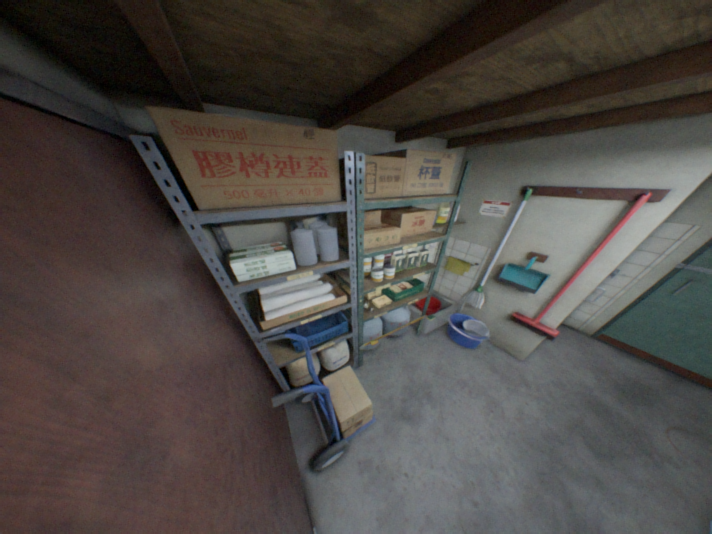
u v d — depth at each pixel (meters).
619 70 0.465
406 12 0.314
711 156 0.729
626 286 1.596
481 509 0.899
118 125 0.438
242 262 0.682
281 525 0.544
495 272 1.564
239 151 0.524
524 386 1.432
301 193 0.665
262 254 0.749
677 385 1.439
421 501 0.922
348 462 1.048
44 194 0.229
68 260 0.228
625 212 0.934
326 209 0.714
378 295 1.484
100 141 0.373
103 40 0.378
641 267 1.502
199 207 0.541
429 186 1.010
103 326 0.241
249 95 0.627
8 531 0.125
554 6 0.241
